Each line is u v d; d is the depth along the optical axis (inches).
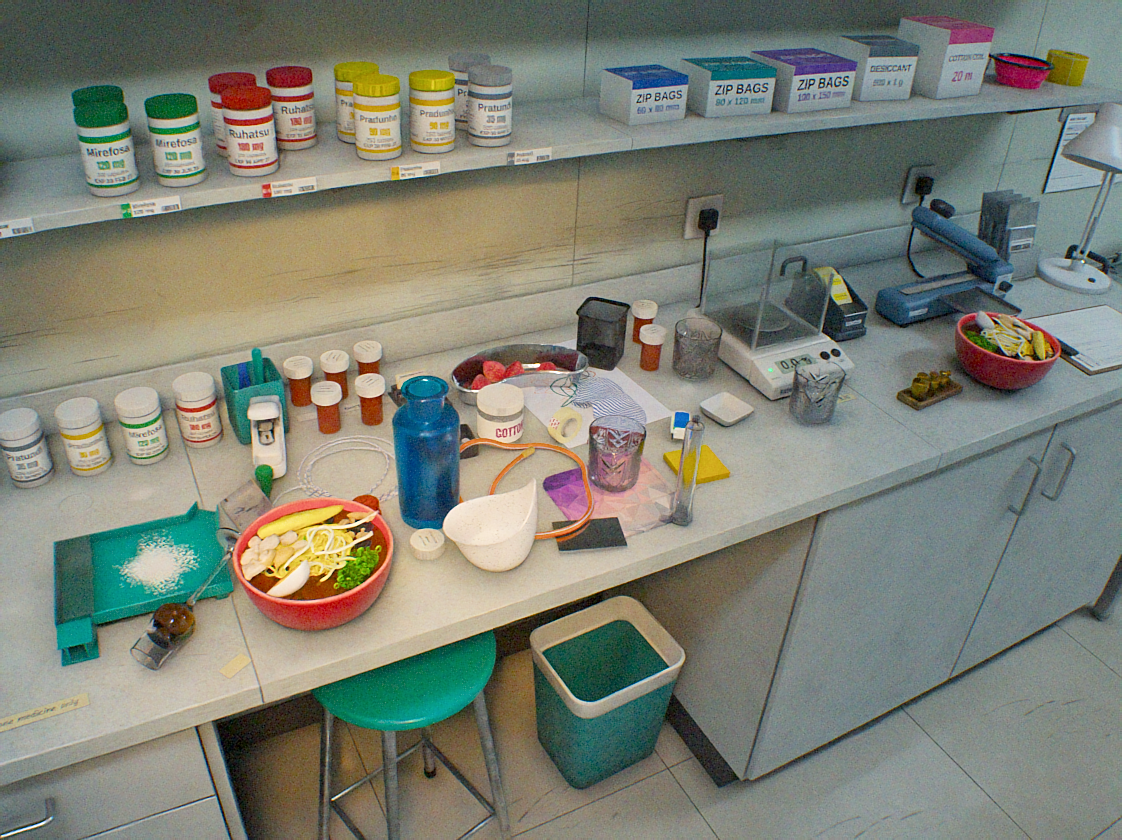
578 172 64.43
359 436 56.69
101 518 49.21
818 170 74.92
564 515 51.24
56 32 45.20
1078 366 67.98
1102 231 100.51
